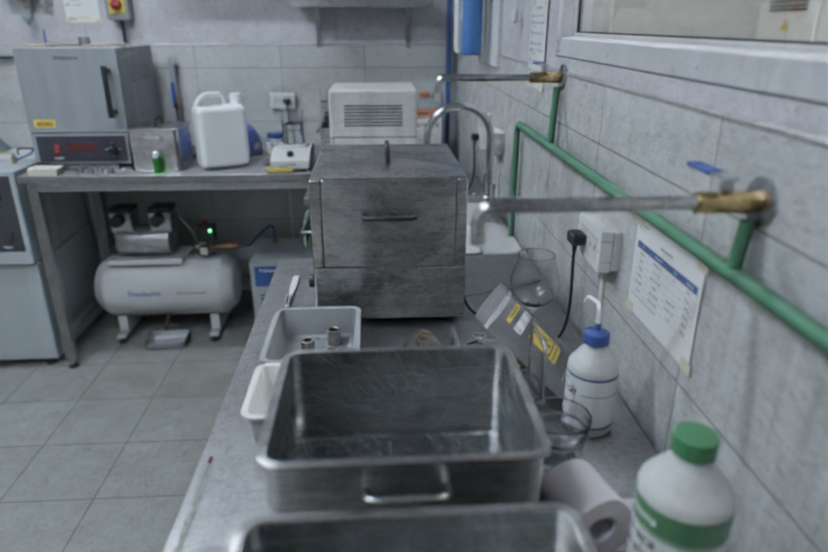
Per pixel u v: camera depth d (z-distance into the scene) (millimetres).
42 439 2367
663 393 899
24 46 2543
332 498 627
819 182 573
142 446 2329
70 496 2083
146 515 2003
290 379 802
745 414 698
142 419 2487
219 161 2633
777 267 636
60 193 2921
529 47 1644
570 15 1334
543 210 640
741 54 688
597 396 910
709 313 769
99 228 3197
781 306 594
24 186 2606
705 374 782
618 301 1061
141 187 2578
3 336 2799
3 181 2534
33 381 2749
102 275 2978
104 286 2969
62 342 2806
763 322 661
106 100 2522
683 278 828
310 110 3117
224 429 957
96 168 2621
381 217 1183
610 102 1078
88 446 2328
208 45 2979
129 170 2627
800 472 608
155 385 2720
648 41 975
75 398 2625
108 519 1987
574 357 926
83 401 2604
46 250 2649
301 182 2612
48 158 2648
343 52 3029
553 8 1418
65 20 2903
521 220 1766
